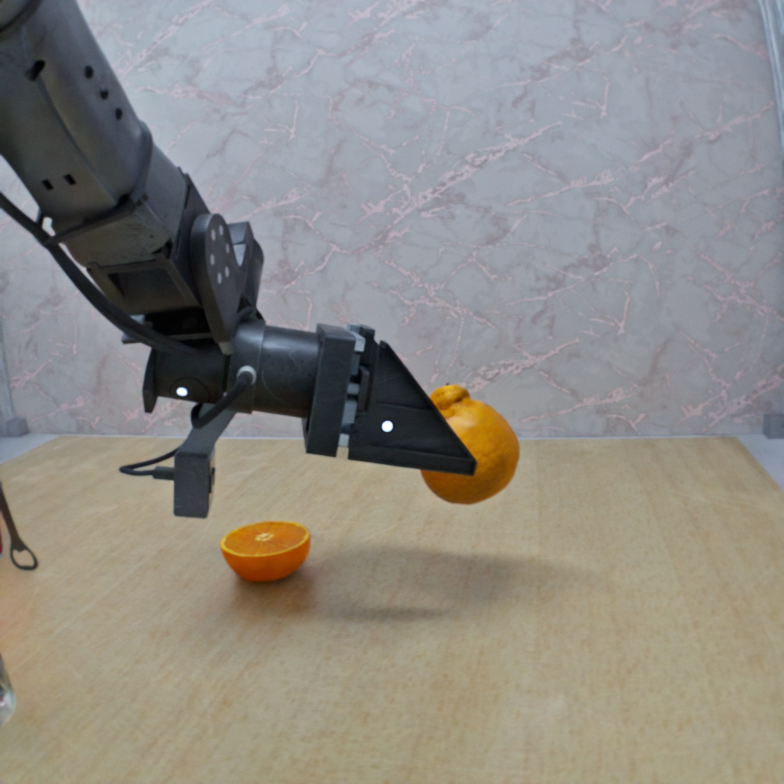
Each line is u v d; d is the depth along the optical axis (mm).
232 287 375
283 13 770
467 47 734
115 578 515
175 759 304
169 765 299
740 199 703
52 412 1002
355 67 770
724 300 738
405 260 819
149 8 804
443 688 363
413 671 382
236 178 840
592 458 735
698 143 699
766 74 650
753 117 671
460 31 730
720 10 643
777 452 689
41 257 939
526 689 353
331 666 392
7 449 929
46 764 288
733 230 715
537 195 763
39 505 686
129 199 270
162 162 296
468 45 733
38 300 959
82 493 722
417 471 740
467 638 413
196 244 332
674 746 283
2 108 202
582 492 640
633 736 298
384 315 842
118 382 956
